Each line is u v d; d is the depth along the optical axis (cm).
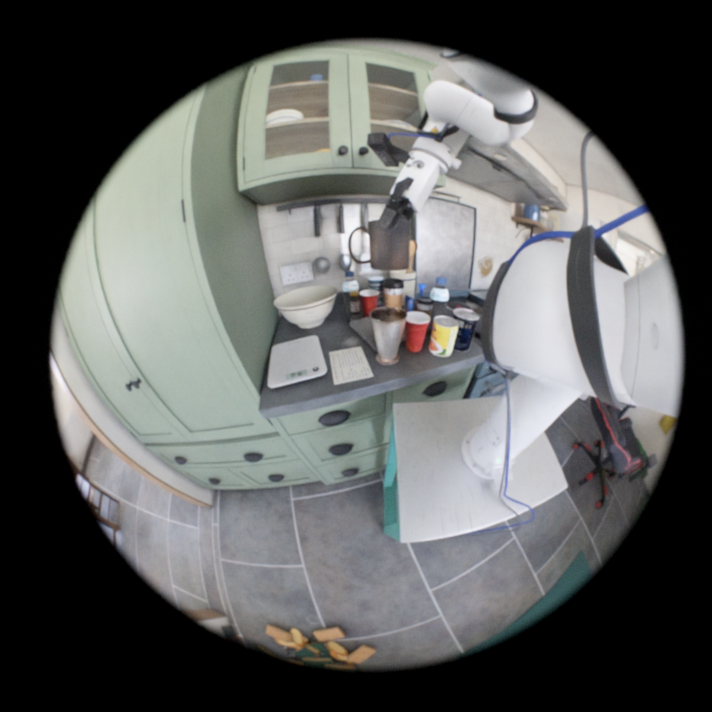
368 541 68.1
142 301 19.8
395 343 47.2
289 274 74.8
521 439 19.1
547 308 6.0
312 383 46.4
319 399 42.5
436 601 30.9
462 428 36.0
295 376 46.1
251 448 57.4
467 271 96.9
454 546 58.7
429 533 19.8
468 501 23.1
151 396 31.1
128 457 25.5
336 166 35.2
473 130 9.5
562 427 101.2
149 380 29.3
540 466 23.9
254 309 51.8
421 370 48.7
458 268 94.3
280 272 74.9
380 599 36.9
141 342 23.7
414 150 18.2
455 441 33.7
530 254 7.0
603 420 32.6
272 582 39.1
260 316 57.2
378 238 28.4
